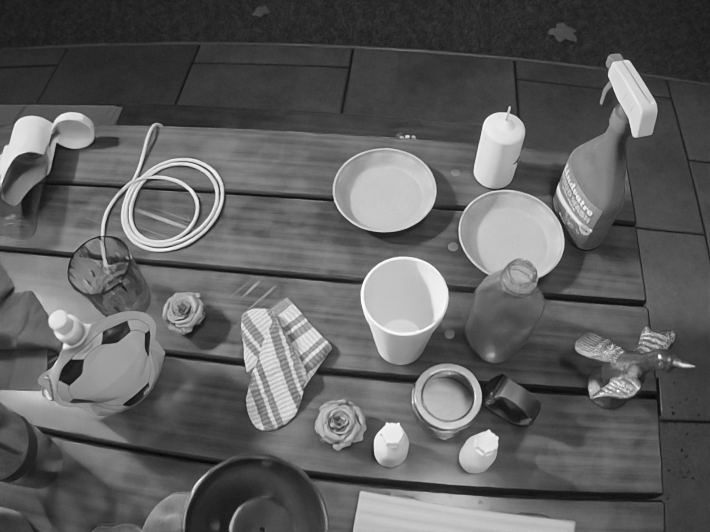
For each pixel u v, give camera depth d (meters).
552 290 0.785
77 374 0.609
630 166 1.843
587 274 0.796
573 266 0.803
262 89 2.045
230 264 0.817
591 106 1.978
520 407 0.643
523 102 1.988
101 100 2.058
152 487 0.668
